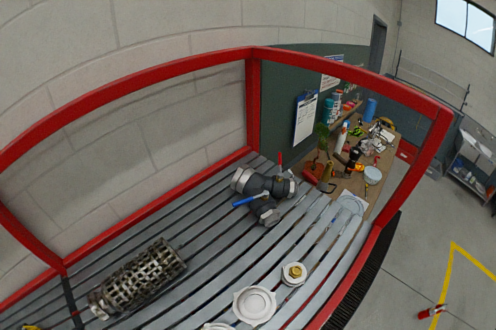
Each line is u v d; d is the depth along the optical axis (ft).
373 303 4.057
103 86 1.100
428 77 7.477
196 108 2.001
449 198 6.551
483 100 4.671
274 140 3.309
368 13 3.975
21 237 0.806
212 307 1.252
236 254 1.626
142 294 1.110
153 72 1.300
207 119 2.183
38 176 1.003
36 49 0.606
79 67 0.969
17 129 0.724
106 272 1.372
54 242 1.272
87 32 0.867
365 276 4.823
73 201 1.368
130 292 1.055
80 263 1.377
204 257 1.600
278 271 1.488
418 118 9.287
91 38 0.919
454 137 7.464
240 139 2.776
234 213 1.970
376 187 3.936
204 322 1.149
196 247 1.674
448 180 7.527
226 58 1.707
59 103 0.968
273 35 2.185
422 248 5.036
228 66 2.000
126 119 1.497
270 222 1.720
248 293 1.203
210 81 1.947
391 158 4.718
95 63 1.054
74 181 1.320
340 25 3.186
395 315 3.505
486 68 3.581
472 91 5.191
